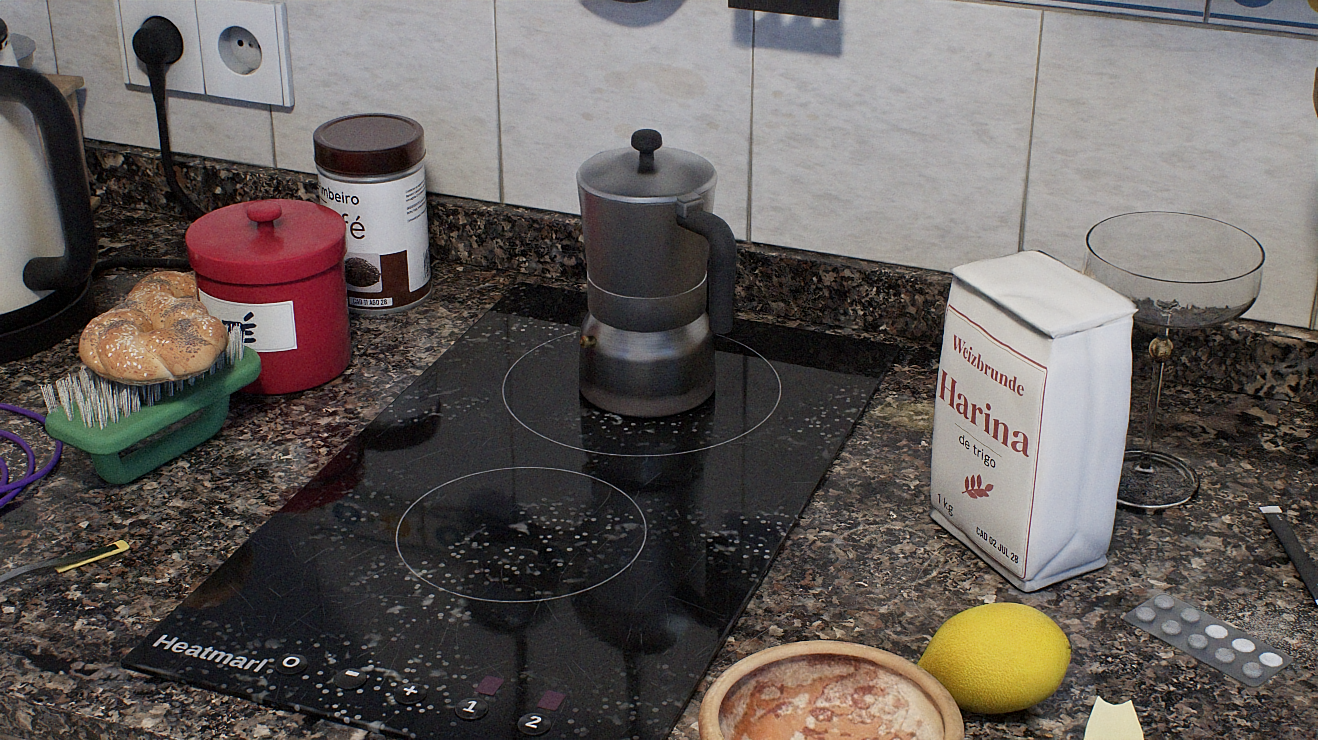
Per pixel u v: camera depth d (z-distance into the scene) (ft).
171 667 3.496
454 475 4.081
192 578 3.781
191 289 4.760
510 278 4.976
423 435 4.229
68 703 3.437
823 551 3.865
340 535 3.878
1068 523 3.675
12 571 3.744
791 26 4.478
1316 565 3.822
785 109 4.574
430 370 4.492
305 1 4.919
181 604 3.668
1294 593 3.737
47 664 3.537
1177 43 4.177
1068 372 3.521
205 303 4.368
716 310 4.051
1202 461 4.173
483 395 4.387
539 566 3.781
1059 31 4.258
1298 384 4.373
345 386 4.467
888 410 4.369
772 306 4.772
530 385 4.429
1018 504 3.662
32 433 4.277
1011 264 3.697
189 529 3.935
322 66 4.986
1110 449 3.645
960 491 3.816
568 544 3.850
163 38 5.028
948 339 3.746
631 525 3.911
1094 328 3.534
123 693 3.462
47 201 4.624
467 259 5.037
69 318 4.666
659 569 3.772
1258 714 3.411
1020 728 3.377
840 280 4.674
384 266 4.738
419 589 3.712
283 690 3.437
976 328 3.666
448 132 4.937
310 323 4.372
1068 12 4.239
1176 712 3.416
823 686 3.345
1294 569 3.810
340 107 5.021
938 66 4.393
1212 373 4.435
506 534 3.882
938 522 3.932
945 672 3.342
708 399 4.371
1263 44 4.113
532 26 4.719
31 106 4.304
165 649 3.543
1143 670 3.523
